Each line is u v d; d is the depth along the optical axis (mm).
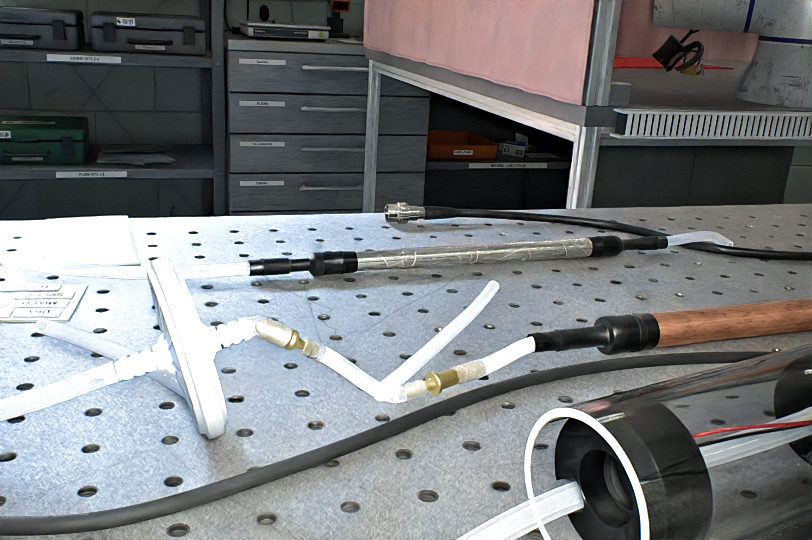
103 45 2429
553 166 2908
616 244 506
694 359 358
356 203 2702
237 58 2440
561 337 350
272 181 2592
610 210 630
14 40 2354
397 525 238
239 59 2442
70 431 276
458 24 1738
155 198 2985
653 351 372
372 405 307
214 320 376
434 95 3170
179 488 249
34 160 2473
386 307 404
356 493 252
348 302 408
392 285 436
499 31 1556
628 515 225
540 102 1441
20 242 468
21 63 2711
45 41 2378
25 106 2756
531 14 1436
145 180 2953
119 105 2846
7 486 245
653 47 2780
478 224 567
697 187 3115
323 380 324
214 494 241
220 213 2614
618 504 228
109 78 2808
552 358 358
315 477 259
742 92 1546
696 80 1953
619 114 1308
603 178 2979
